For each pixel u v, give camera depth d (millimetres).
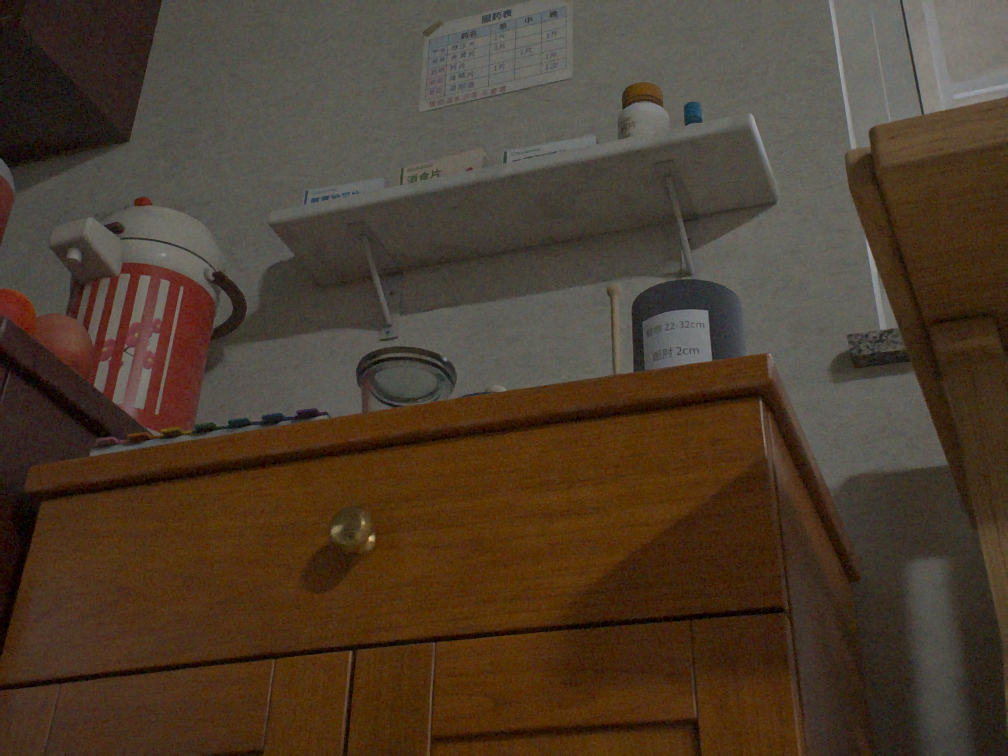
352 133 1807
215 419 1618
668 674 878
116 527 1104
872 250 801
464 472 1014
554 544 955
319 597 1000
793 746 829
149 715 999
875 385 1341
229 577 1038
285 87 1908
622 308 1496
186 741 977
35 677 1053
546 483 984
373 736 927
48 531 1127
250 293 1711
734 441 950
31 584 1103
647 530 936
